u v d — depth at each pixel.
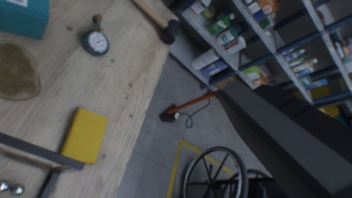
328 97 1.997
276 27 1.908
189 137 1.929
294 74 1.915
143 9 0.647
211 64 2.103
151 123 1.667
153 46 0.650
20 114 0.352
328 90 2.401
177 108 1.726
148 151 1.559
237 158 1.434
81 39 0.480
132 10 0.636
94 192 0.393
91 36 0.473
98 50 0.482
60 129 0.388
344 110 2.665
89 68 0.470
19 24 0.363
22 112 0.355
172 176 1.641
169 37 0.663
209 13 1.781
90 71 0.470
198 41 2.306
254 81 2.081
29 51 0.394
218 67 2.053
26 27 0.373
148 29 0.660
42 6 0.365
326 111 2.387
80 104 0.429
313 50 2.068
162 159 1.627
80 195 0.375
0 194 0.304
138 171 1.447
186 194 1.617
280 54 1.786
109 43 0.533
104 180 0.413
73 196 0.367
